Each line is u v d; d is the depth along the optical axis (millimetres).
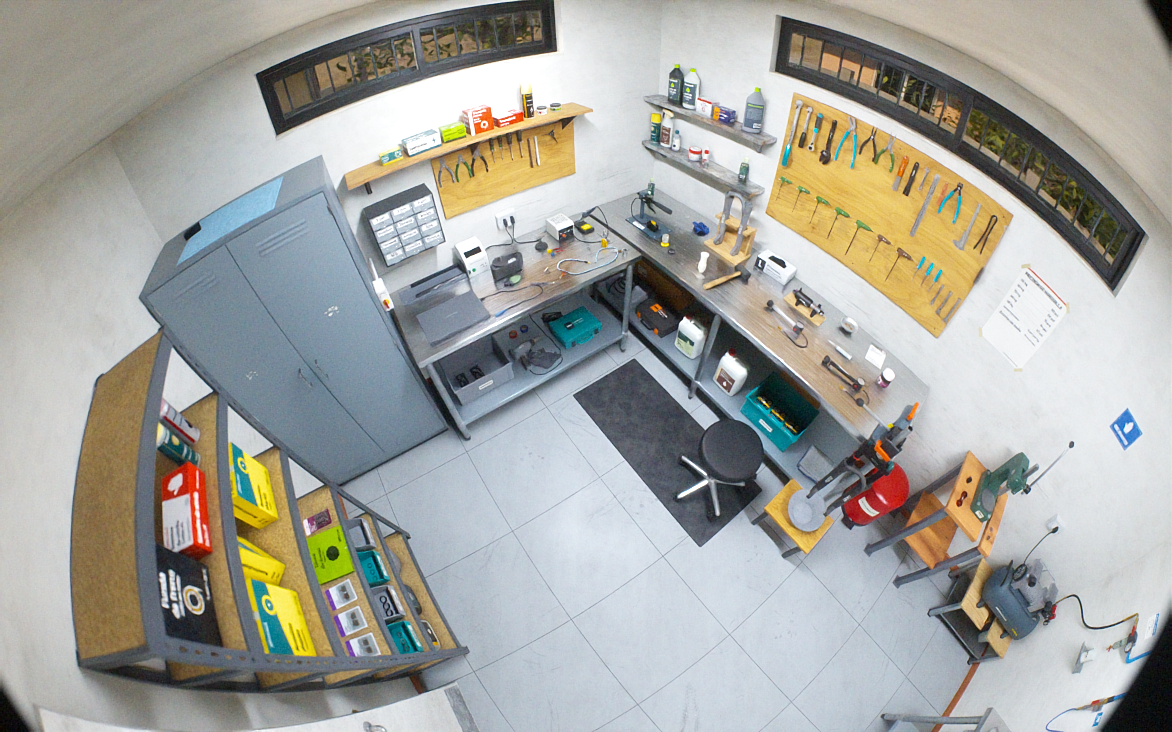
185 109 892
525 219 2355
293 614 680
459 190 1960
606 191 2577
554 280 2083
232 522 614
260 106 1119
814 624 1459
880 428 1328
